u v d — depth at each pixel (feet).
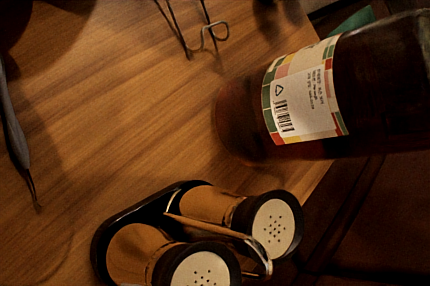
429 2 6.016
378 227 2.294
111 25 0.913
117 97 0.906
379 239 2.184
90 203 0.833
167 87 0.999
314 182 1.343
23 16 0.765
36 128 0.771
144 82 0.958
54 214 0.775
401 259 1.892
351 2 4.537
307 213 2.622
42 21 0.796
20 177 0.736
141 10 0.973
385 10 4.142
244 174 1.133
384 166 2.877
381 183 2.705
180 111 1.017
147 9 0.985
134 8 0.960
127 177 0.900
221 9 1.156
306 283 2.418
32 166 0.757
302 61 0.786
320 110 0.730
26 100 0.762
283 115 0.822
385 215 2.350
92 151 0.851
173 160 0.986
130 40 0.944
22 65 0.760
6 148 0.722
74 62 0.843
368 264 2.060
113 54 0.910
